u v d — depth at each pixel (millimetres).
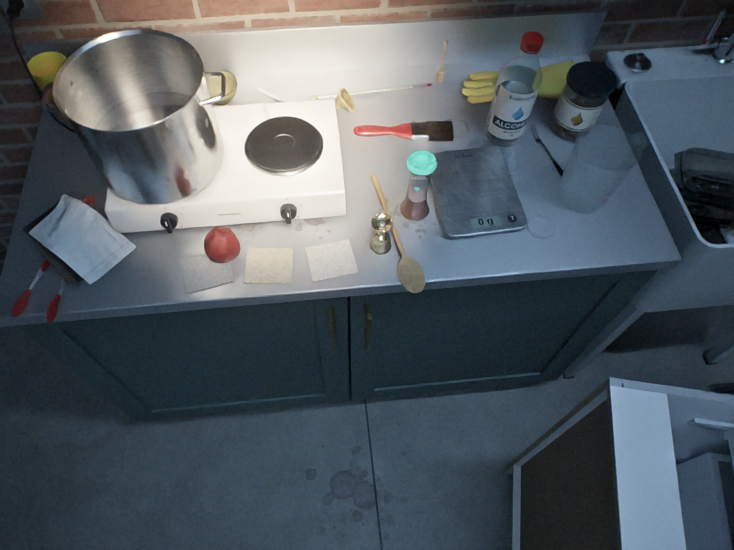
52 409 1799
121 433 1764
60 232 1064
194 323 1177
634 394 999
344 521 1644
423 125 1246
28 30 1199
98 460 1722
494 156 1201
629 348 1930
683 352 1925
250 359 1379
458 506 1668
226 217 1094
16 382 1843
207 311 1120
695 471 1246
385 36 1287
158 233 1112
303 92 1317
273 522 1640
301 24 1253
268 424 1784
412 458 1736
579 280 1175
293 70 1342
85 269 1049
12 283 1052
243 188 1077
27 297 1026
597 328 1421
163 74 1065
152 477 1699
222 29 1243
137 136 886
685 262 1189
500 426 1789
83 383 1844
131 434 1763
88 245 1068
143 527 1629
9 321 1028
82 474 1701
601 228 1132
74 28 1206
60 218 1094
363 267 1079
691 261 1176
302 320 1219
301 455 1737
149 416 1655
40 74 1209
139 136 887
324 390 1641
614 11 1307
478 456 1742
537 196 1171
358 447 1751
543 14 1284
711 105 1443
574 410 1174
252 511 1654
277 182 1085
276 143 1125
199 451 1739
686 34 1389
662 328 1970
